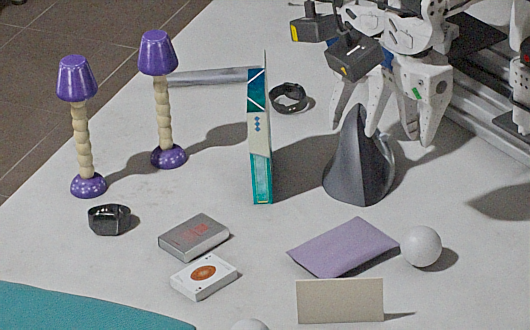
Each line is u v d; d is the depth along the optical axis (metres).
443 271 1.583
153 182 1.751
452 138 1.793
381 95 1.673
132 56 3.659
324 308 1.513
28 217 1.707
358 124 1.695
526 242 1.616
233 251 1.632
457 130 1.807
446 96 1.513
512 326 1.503
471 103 1.780
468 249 1.612
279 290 1.572
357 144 1.686
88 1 3.914
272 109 1.870
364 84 1.908
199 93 1.912
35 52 3.703
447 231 1.640
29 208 1.721
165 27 3.773
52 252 1.649
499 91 1.867
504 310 1.524
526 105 1.642
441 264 1.593
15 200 1.736
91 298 1.511
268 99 1.725
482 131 1.780
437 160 1.756
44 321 1.491
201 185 1.741
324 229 1.656
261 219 1.678
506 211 1.665
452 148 1.775
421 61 1.507
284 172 1.753
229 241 1.648
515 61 1.636
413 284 1.567
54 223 1.694
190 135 1.831
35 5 3.912
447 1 1.472
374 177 1.688
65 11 3.874
